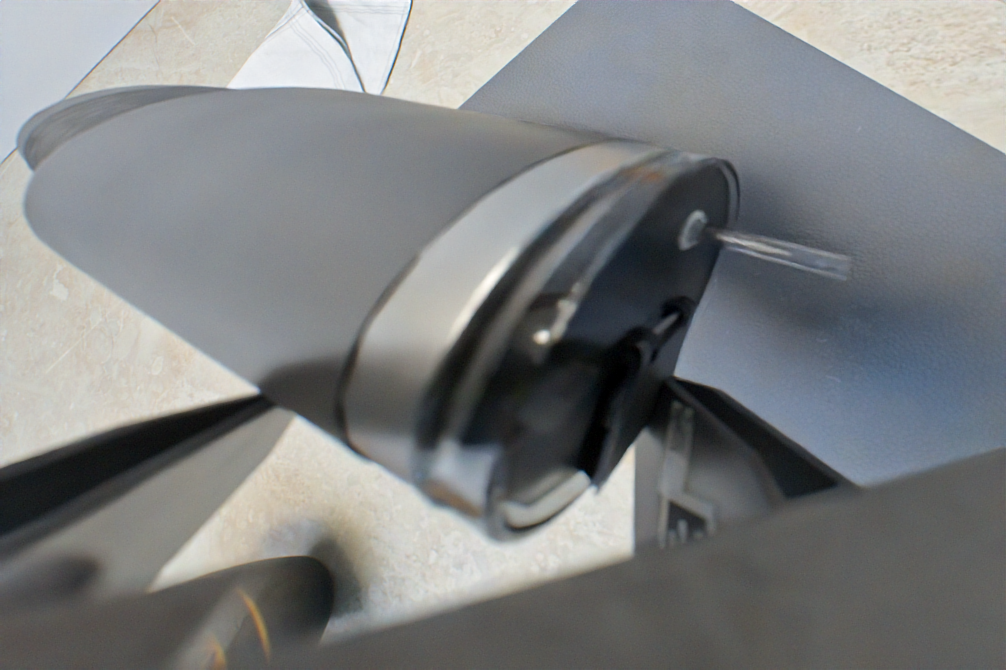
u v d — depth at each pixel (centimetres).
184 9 31.8
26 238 31.2
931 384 11.4
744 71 15.4
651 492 5.5
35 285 29.2
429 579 15.1
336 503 17.1
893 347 11.9
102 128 6.2
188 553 19.0
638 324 5.5
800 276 13.1
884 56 14.3
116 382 23.6
